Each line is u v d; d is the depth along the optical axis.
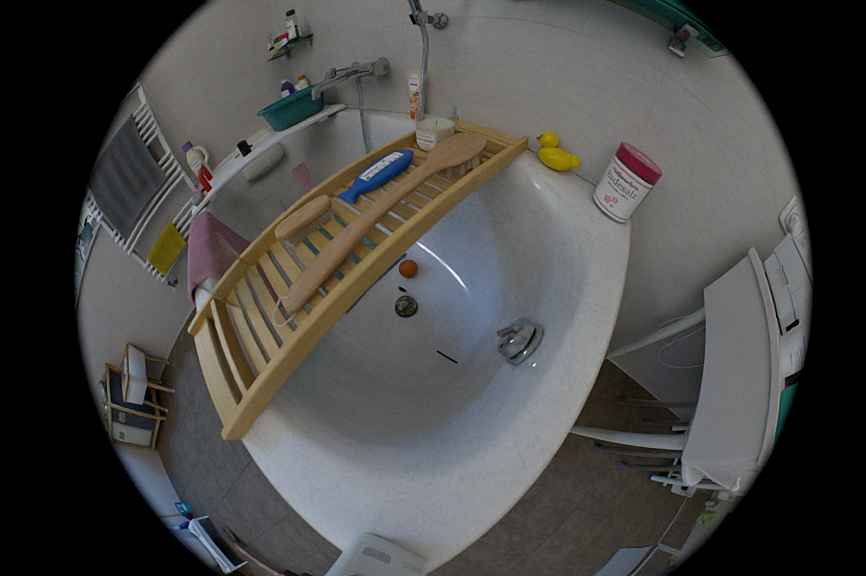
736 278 0.123
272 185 0.845
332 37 0.325
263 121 0.678
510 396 0.213
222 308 0.200
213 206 0.430
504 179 0.406
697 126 0.095
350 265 0.237
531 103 0.310
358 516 0.112
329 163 0.842
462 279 0.687
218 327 0.170
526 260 0.441
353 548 0.071
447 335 0.620
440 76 0.362
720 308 0.157
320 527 0.094
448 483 0.140
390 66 0.388
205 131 0.399
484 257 0.581
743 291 0.099
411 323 0.639
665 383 0.507
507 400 0.211
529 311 0.371
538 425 0.164
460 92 0.378
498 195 0.442
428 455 0.176
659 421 0.446
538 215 0.378
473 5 0.159
